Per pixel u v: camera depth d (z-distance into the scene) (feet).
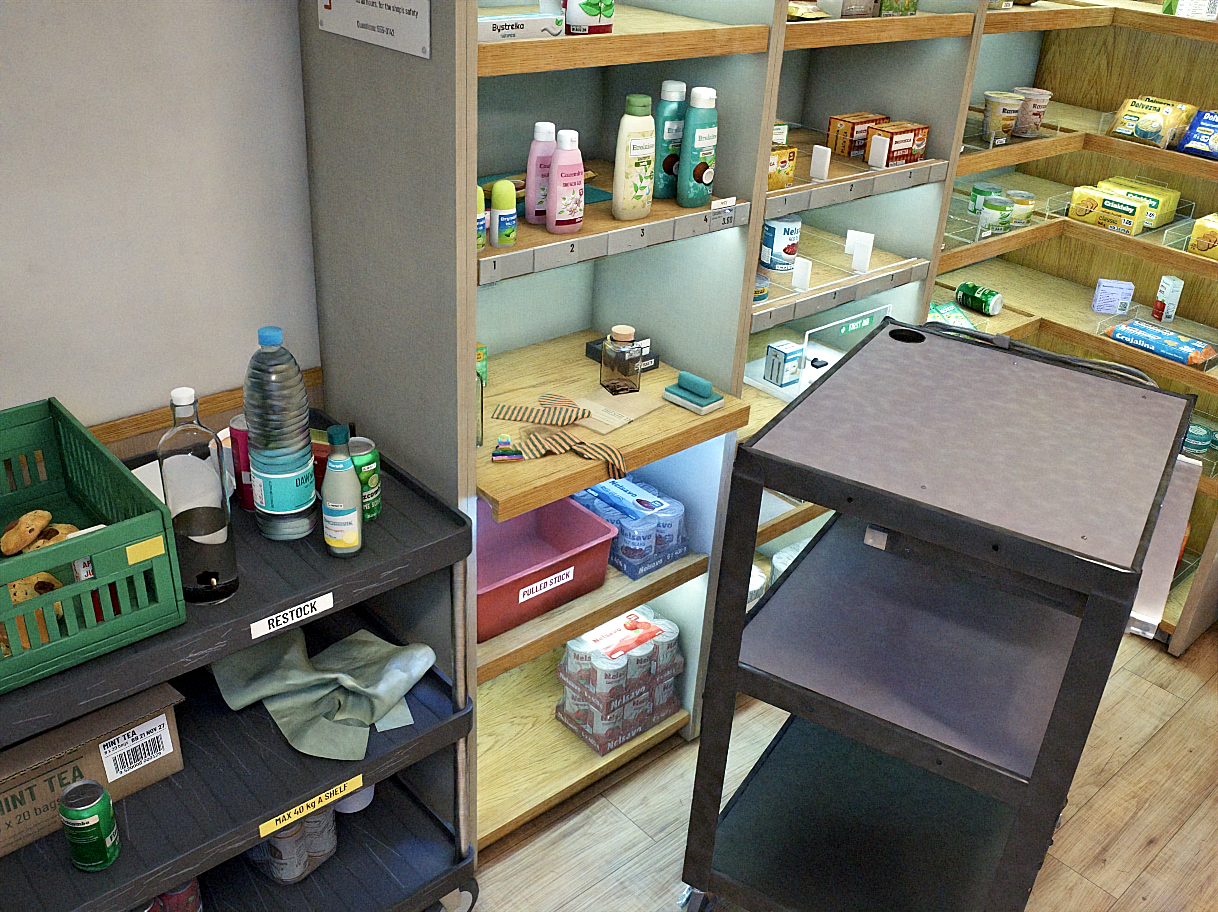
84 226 5.414
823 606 6.455
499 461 6.156
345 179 5.826
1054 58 10.422
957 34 7.322
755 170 6.465
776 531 8.202
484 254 5.427
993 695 5.836
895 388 6.131
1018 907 5.545
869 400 5.973
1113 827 8.001
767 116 6.349
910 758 5.545
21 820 5.023
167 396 6.065
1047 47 10.441
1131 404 6.138
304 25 5.705
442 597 6.322
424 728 5.963
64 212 5.323
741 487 5.439
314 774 5.615
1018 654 6.157
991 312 9.846
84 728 4.969
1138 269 10.399
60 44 5.020
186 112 5.535
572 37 5.241
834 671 5.941
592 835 7.690
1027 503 5.095
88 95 5.189
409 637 6.791
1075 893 7.451
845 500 5.182
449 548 5.413
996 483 5.245
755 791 7.270
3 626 4.335
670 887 7.334
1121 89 10.043
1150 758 8.664
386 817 6.889
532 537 7.836
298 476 5.236
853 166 7.655
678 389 6.973
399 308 5.780
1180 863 7.724
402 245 5.586
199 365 6.123
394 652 6.338
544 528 7.760
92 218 5.425
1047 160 10.762
